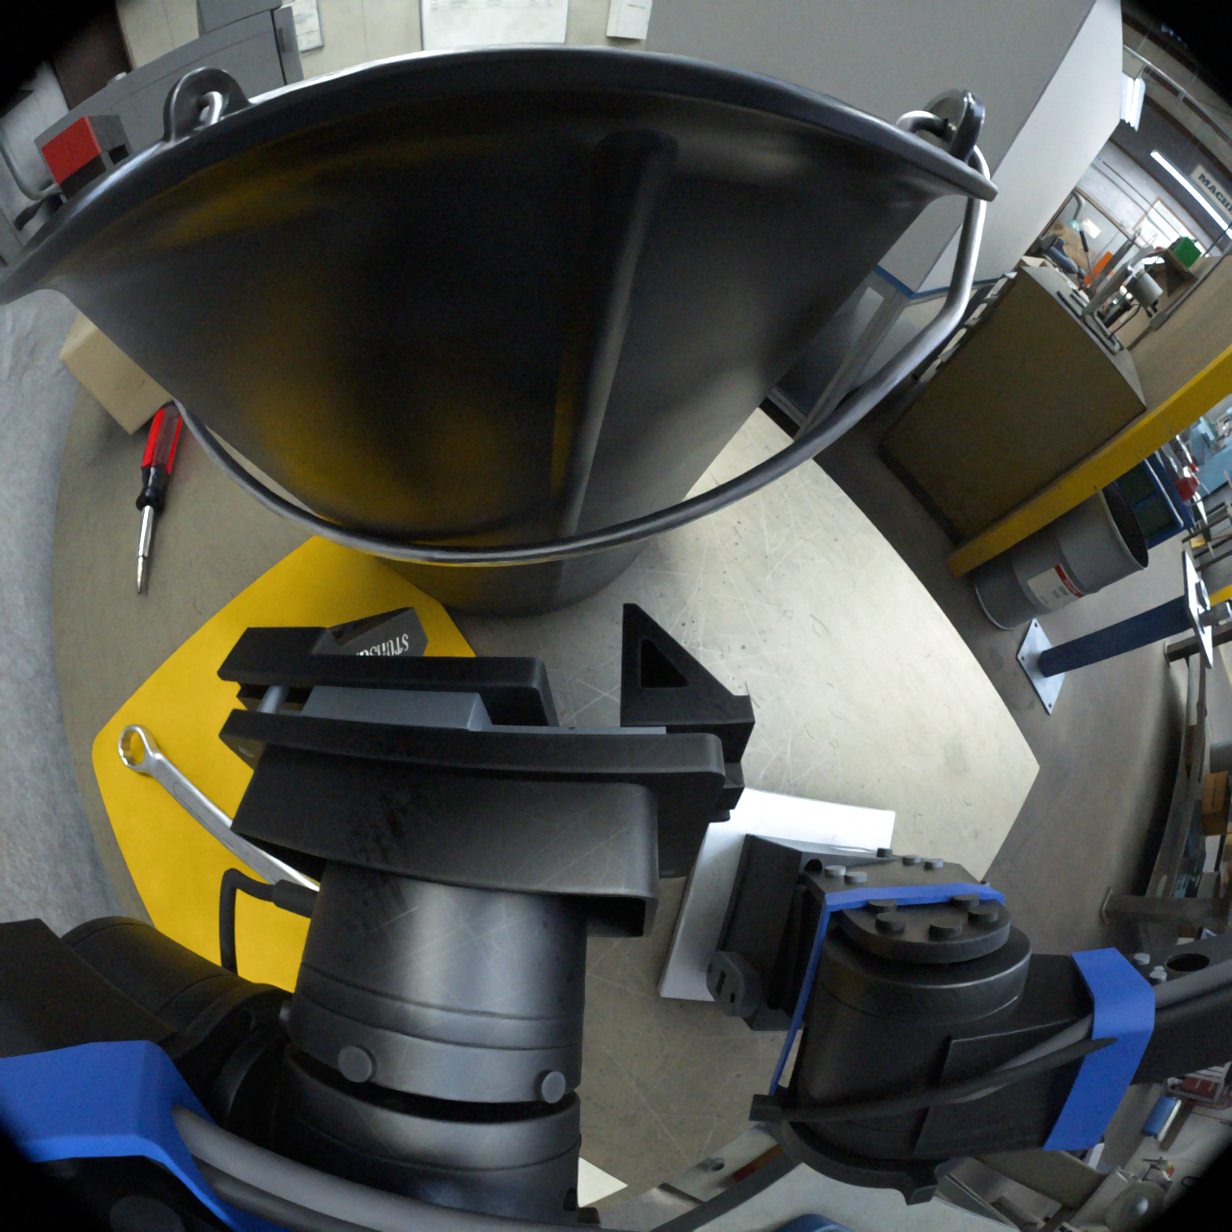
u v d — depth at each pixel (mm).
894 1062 61
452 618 271
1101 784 1254
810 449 112
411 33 986
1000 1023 53
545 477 105
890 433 1462
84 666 207
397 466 88
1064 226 3313
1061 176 468
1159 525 1083
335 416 67
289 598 256
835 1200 144
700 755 66
